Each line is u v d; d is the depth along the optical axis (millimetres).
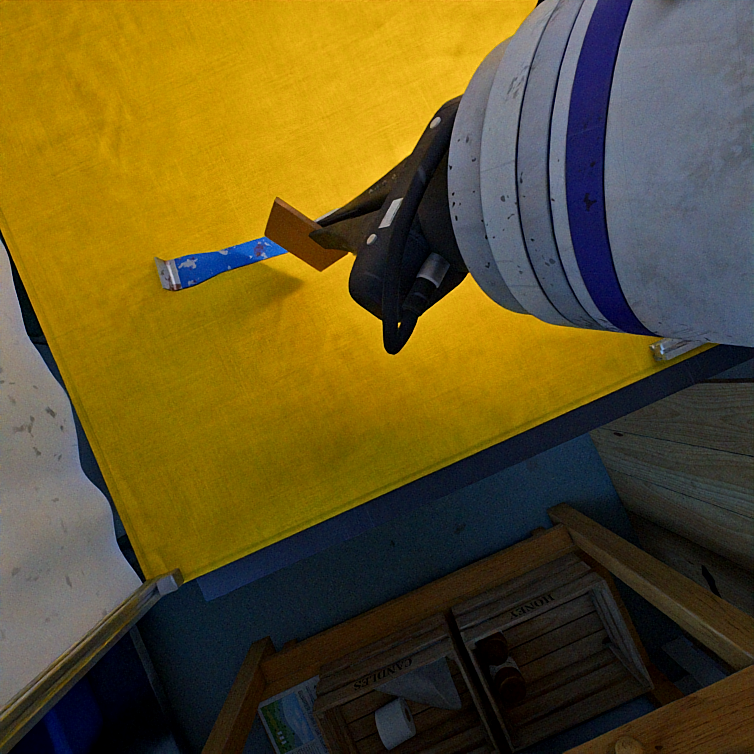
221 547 437
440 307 445
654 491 975
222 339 445
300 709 1040
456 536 1176
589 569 960
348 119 453
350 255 448
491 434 440
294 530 437
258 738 1158
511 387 442
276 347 445
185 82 456
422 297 166
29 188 453
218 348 445
